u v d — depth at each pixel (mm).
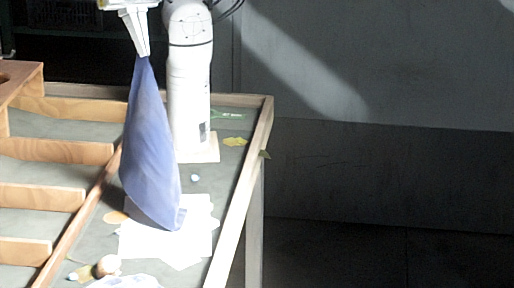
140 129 1801
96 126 2293
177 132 2114
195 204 1947
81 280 1695
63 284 1686
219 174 2073
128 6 1739
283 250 3511
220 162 2125
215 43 3528
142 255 1772
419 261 3453
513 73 3350
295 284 3311
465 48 3338
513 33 3294
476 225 3603
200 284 1690
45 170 2082
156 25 5694
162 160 1804
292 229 3648
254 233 2518
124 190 2003
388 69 3407
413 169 3547
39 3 5033
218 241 1822
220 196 1983
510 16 3272
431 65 3379
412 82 3414
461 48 3340
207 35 2035
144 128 1794
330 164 3585
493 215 3577
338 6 3340
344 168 3584
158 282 1694
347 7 3337
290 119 3534
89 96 2460
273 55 3445
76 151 2096
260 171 2443
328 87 3465
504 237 3610
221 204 1952
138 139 1810
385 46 3375
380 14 3331
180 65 2043
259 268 2559
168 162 1812
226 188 2015
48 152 2106
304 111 3516
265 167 3627
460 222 3607
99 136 2242
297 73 3460
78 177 2054
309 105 3503
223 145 2204
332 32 3381
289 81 3477
